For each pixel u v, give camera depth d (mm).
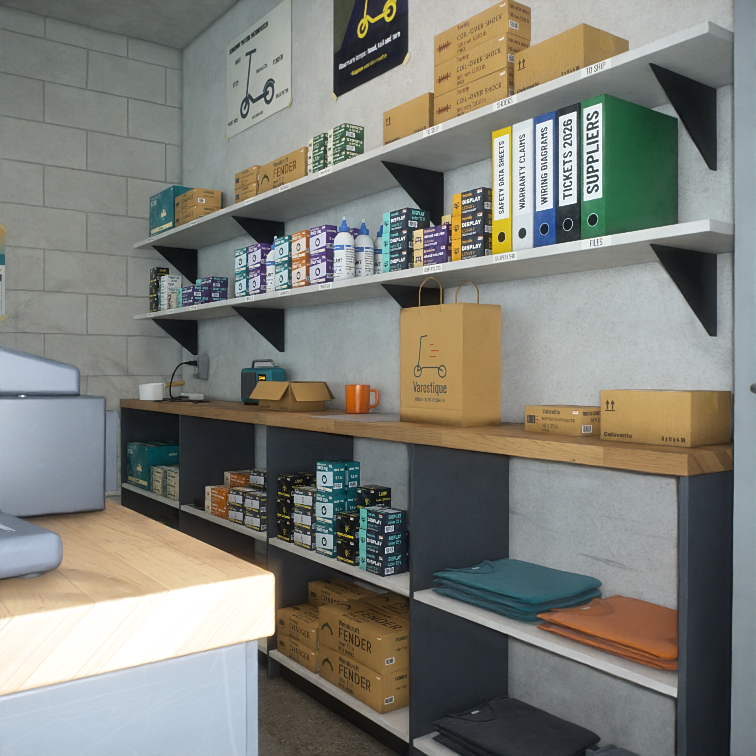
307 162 2567
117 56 3893
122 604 427
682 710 1357
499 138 1821
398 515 2140
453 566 2051
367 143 2725
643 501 1822
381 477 2665
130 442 3835
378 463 2679
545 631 1669
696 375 1710
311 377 3037
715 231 1396
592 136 1603
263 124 3354
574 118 1640
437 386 2055
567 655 1567
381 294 2577
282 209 2944
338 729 2238
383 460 2655
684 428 1476
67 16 3689
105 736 422
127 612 429
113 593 437
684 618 1355
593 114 1600
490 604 1809
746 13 1204
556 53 1690
